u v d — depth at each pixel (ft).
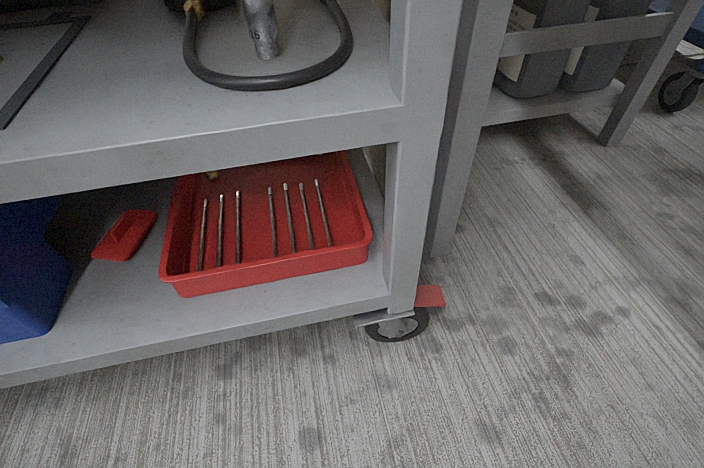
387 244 1.268
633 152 2.899
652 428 1.607
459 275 2.181
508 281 2.141
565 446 1.574
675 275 2.126
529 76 2.583
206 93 0.888
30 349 1.319
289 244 1.588
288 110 0.822
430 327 1.965
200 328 1.350
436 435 1.620
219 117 0.812
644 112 3.273
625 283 2.103
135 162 0.788
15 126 0.817
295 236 1.618
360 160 1.986
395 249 1.212
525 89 2.655
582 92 2.767
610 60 2.590
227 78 0.871
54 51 1.078
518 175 2.765
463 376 1.786
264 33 0.943
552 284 2.116
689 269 2.150
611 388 1.724
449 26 0.718
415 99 0.819
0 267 1.199
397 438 1.618
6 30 1.229
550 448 1.571
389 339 1.866
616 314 1.976
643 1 2.322
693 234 2.324
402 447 1.594
